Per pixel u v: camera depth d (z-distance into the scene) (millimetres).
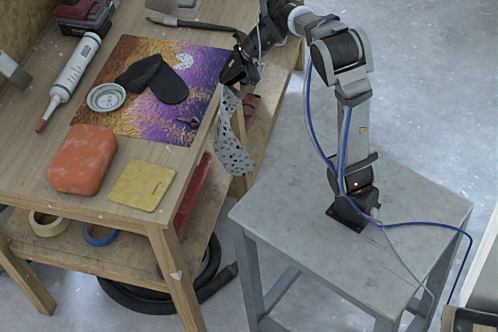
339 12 2939
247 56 1386
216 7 1807
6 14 1635
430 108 2556
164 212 1401
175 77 1637
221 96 1494
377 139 2479
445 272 1590
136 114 1577
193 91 1613
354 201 1324
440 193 1417
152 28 1771
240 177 2088
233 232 1477
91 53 1682
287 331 1817
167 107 1584
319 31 1137
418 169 2381
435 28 2833
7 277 2221
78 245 1788
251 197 1444
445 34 2805
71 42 1759
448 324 1165
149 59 1654
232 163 1680
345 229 1378
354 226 1376
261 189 1455
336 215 1396
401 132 2492
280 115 2586
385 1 2964
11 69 1582
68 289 2178
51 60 1720
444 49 2750
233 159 1667
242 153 1658
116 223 1470
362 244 1353
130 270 1729
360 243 1355
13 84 1674
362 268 1319
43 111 1609
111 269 1735
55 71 1693
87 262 1753
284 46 2537
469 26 2826
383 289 1288
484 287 1122
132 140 1532
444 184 2333
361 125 1188
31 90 1656
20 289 2190
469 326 1156
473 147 2425
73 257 1765
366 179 1292
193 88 1619
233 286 2143
